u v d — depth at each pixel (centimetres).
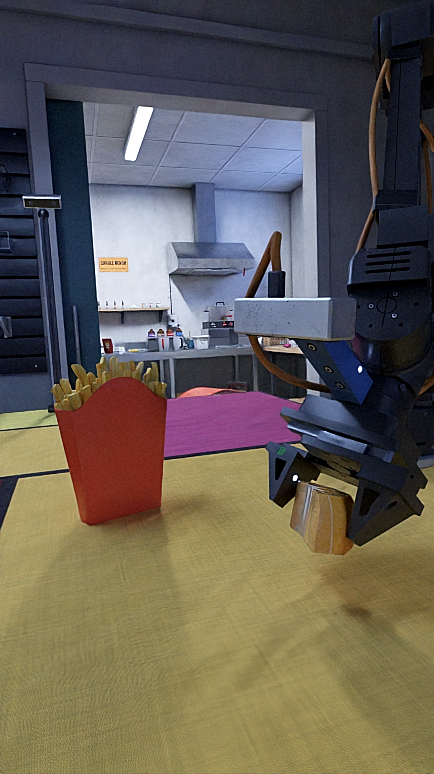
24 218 184.7
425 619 32.2
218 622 32.9
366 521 32.4
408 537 44.5
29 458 78.9
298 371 561.0
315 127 216.2
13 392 192.2
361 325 33.2
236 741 23.4
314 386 40.2
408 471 30.7
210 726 24.3
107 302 490.6
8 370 188.8
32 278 189.3
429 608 33.4
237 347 484.3
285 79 211.2
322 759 22.2
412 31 57.0
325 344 32.5
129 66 191.8
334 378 35.4
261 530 47.3
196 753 22.8
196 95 199.3
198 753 22.8
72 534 48.3
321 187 220.2
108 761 22.6
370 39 220.9
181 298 523.3
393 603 34.2
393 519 33.1
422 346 33.9
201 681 27.4
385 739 23.1
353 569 39.1
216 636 31.4
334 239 226.5
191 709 25.4
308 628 31.8
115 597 36.5
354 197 227.2
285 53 209.9
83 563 42.1
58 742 23.7
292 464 39.3
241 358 551.2
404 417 37.2
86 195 205.5
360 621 32.3
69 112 200.1
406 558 40.6
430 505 51.9
